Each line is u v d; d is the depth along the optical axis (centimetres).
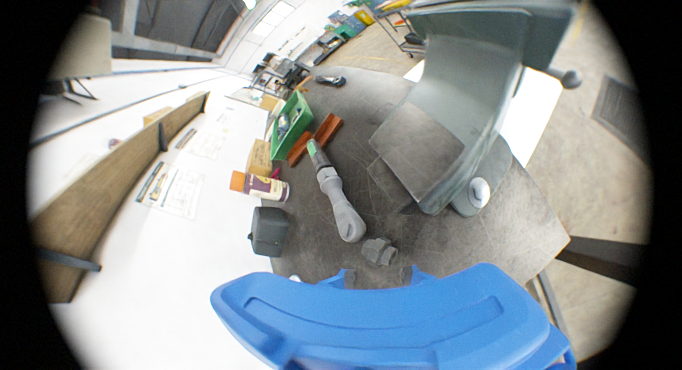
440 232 14.1
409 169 9.4
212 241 35.7
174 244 17.0
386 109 23.7
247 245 49.6
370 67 164.5
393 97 22.9
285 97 92.3
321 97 44.3
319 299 6.4
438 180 7.7
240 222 54.3
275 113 68.6
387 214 20.4
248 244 50.3
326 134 34.0
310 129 42.7
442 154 7.6
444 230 13.7
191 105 38.1
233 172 30.8
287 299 6.0
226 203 53.5
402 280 9.9
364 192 24.1
